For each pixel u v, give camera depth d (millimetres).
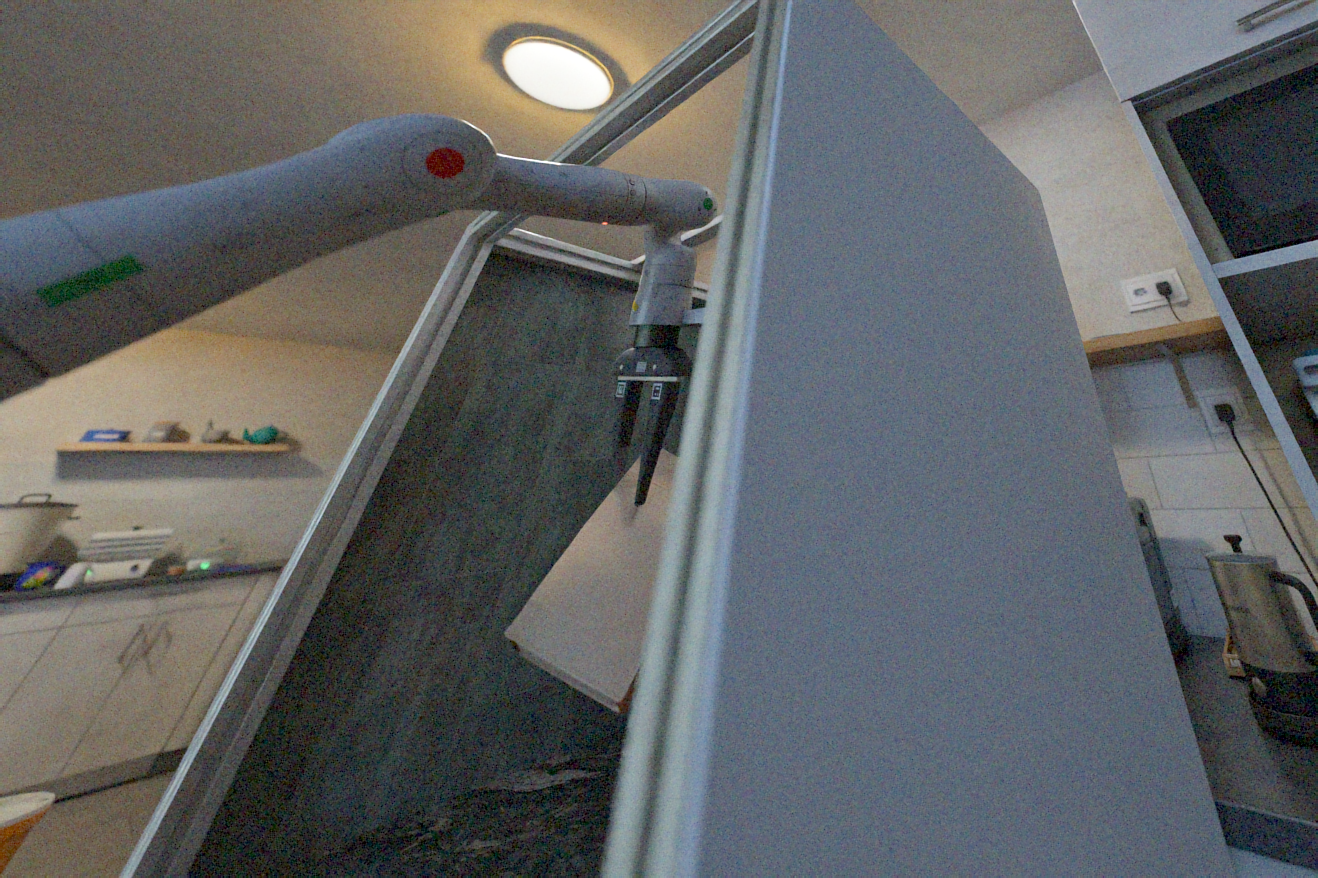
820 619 197
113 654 2635
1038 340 535
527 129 1803
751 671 168
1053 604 345
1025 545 346
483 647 663
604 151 617
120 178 1942
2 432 2892
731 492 190
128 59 1445
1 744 2350
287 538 3535
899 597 235
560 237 2560
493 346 800
